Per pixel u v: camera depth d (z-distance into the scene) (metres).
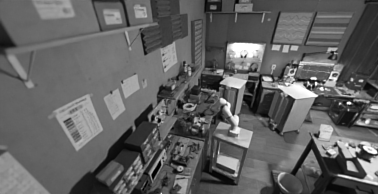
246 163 2.512
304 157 2.036
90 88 0.964
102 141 1.123
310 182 1.935
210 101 2.600
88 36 0.664
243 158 1.876
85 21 0.652
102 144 1.127
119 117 1.256
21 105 0.662
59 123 0.821
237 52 3.600
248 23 3.253
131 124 1.423
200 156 1.874
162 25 1.617
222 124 2.106
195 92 2.635
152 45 1.485
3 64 0.593
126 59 1.231
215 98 2.730
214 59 3.718
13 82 0.627
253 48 3.453
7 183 0.656
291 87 2.893
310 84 2.988
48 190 0.819
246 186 2.192
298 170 2.394
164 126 1.655
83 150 0.984
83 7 0.636
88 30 0.671
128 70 1.273
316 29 2.925
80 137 0.949
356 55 2.972
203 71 3.815
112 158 1.250
